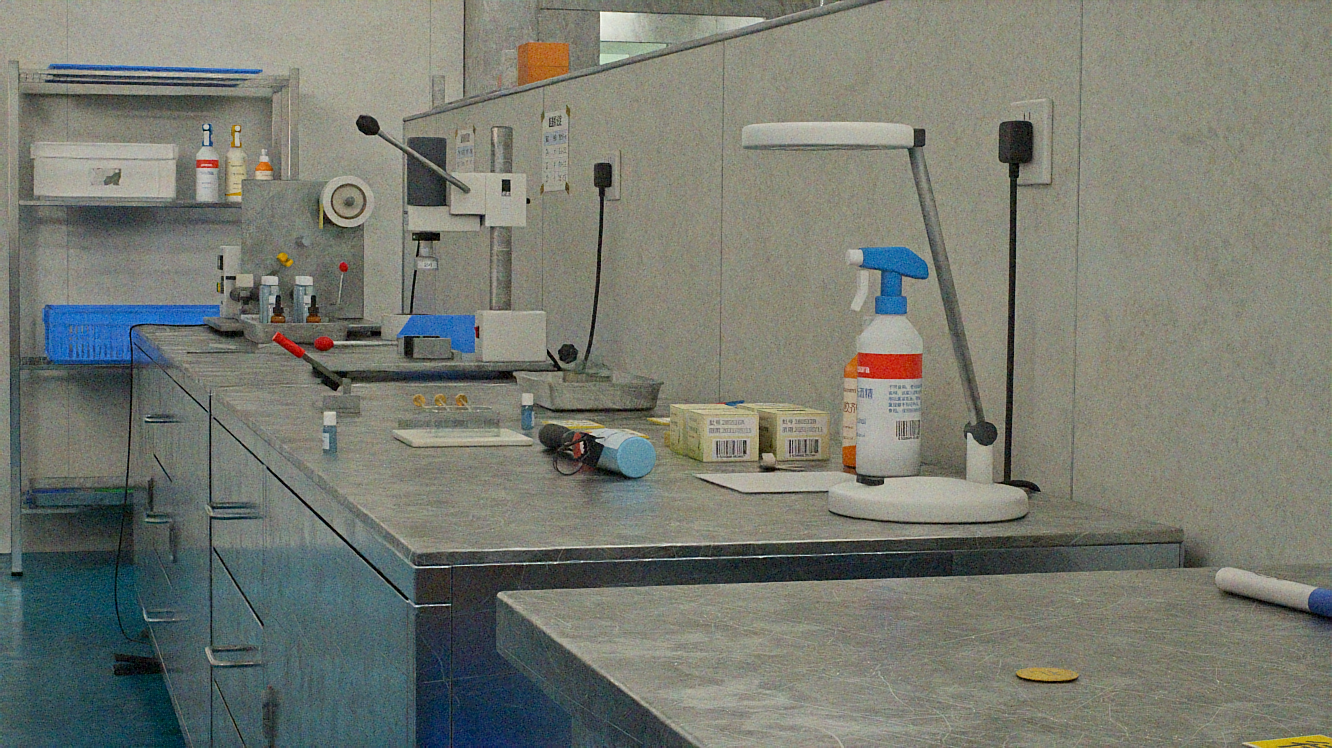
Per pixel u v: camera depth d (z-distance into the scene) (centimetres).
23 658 545.6
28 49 716.3
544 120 440.2
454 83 753.6
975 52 244.9
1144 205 208.7
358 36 744.0
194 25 729.7
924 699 113.1
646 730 111.5
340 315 559.3
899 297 235.0
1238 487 193.0
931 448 257.5
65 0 718.4
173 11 727.6
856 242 279.7
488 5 724.6
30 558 709.4
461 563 179.0
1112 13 214.4
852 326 281.3
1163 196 205.3
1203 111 198.2
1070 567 193.1
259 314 530.2
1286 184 185.3
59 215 722.2
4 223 717.8
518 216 394.4
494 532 189.0
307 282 503.9
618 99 387.6
